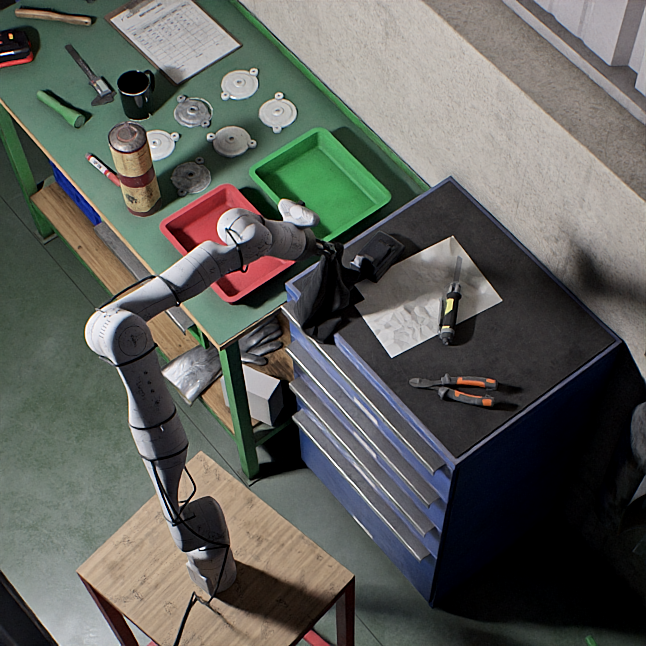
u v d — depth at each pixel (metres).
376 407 2.637
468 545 3.163
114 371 3.769
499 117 2.546
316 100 3.126
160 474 2.220
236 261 2.193
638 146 2.370
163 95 3.126
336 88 3.077
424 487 2.757
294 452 3.661
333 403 2.861
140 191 2.874
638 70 2.401
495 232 2.791
